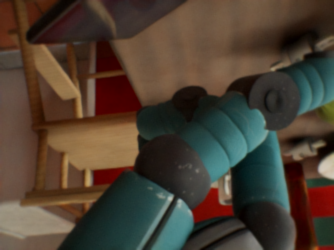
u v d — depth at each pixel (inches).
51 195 36.35
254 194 3.79
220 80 17.72
